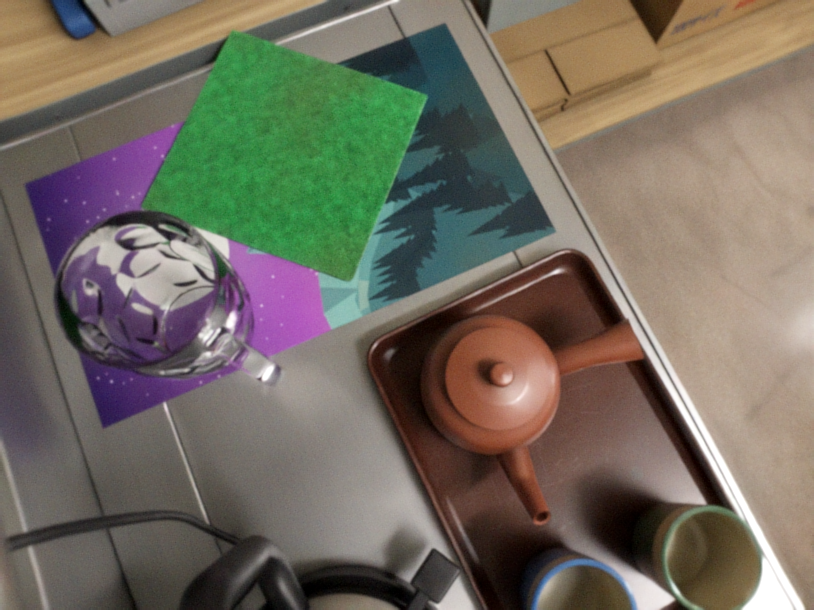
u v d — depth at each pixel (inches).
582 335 18.71
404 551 17.27
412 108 20.26
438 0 21.55
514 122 20.51
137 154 19.77
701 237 53.53
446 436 16.42
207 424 17.92
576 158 54.96
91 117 20.12
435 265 19.19
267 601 14.55
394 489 17.64
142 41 20.85
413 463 17.09
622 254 52.95
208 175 19.50
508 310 18.83
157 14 20.85
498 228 19.54
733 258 53.17
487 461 17.75
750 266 53.04
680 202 54.25
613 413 18.18
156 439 17.78
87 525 9.83
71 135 19.98
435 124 20.33
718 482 17.20
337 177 19.61
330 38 21.06
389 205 19.62
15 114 20.08
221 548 17.15
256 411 18.05
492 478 17.64
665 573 14.37
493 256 19.31
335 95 20.29
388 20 21.30
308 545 17.23
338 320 18.68
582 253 18.66
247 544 13.06
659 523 15.35
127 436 17.78
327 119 20.08
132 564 16.97
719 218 54.01
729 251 53.31
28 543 8.86
